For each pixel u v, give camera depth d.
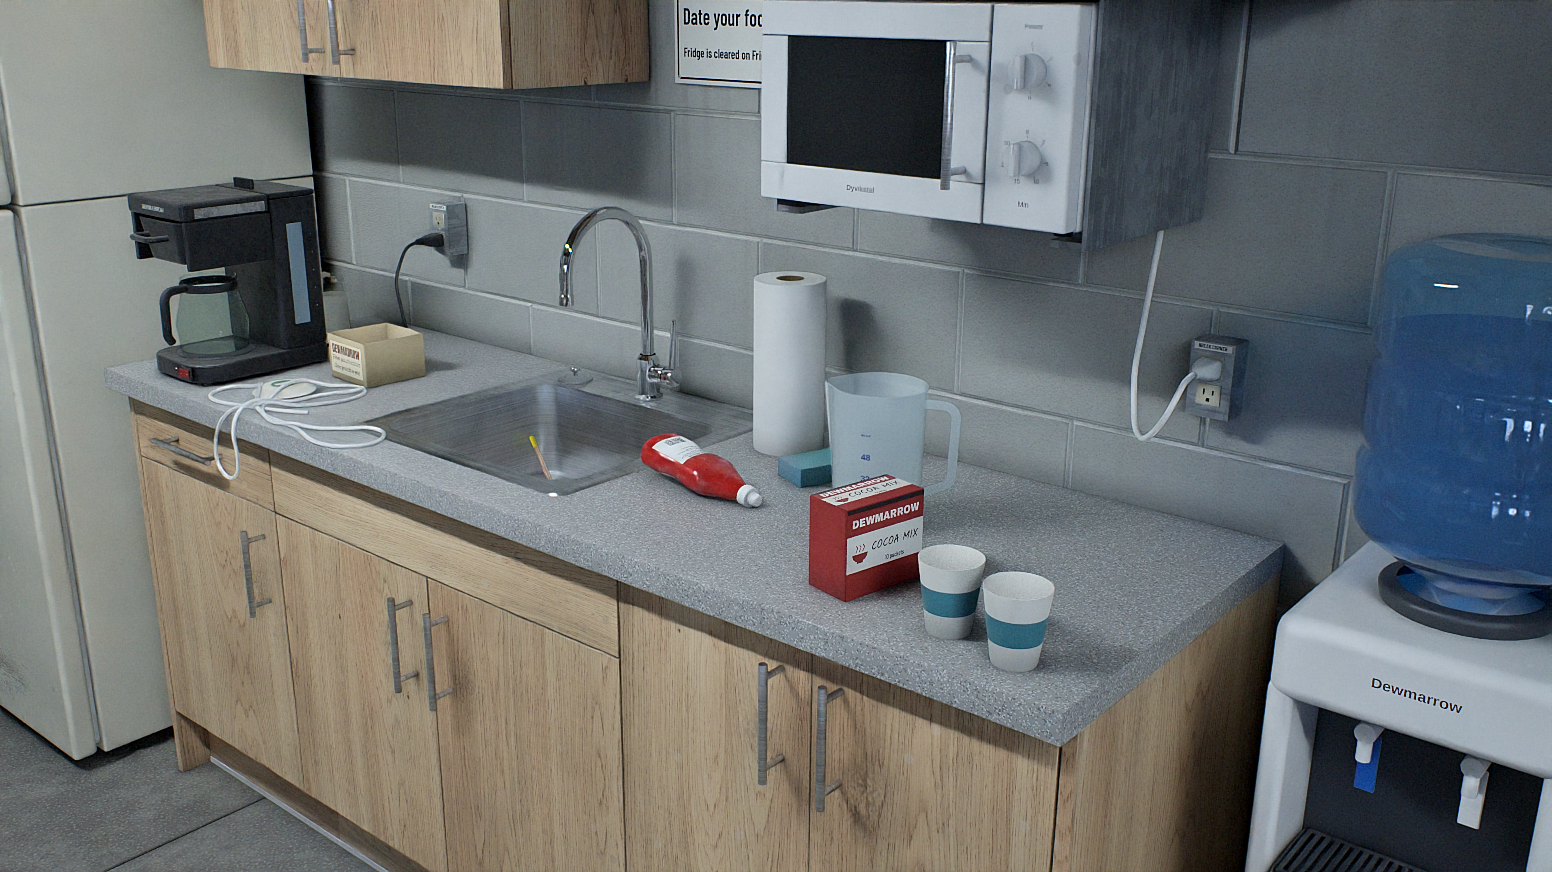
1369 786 1.575
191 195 2.588
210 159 2.950
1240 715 1.907
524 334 2.862
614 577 1.873
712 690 1.858
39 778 2.999
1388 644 1.461
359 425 2.377
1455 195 1.675
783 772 1.805
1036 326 2.085
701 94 2.407
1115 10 1.577
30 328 2.738
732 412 2.470
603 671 1.999
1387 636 1.473
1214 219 1.873
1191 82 1.768
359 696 2.463
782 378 2.204
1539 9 1.575
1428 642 1.460
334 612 2.452
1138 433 1.843
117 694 3.027
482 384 2.642
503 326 2.900
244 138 2.999
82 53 2.709
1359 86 1.716
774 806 1.831
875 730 1.684
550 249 2.750
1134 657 1.576
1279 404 1.872
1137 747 1.635
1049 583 1.548
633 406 2.514
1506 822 1.520
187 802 2.915
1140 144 1.692
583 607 1.995
